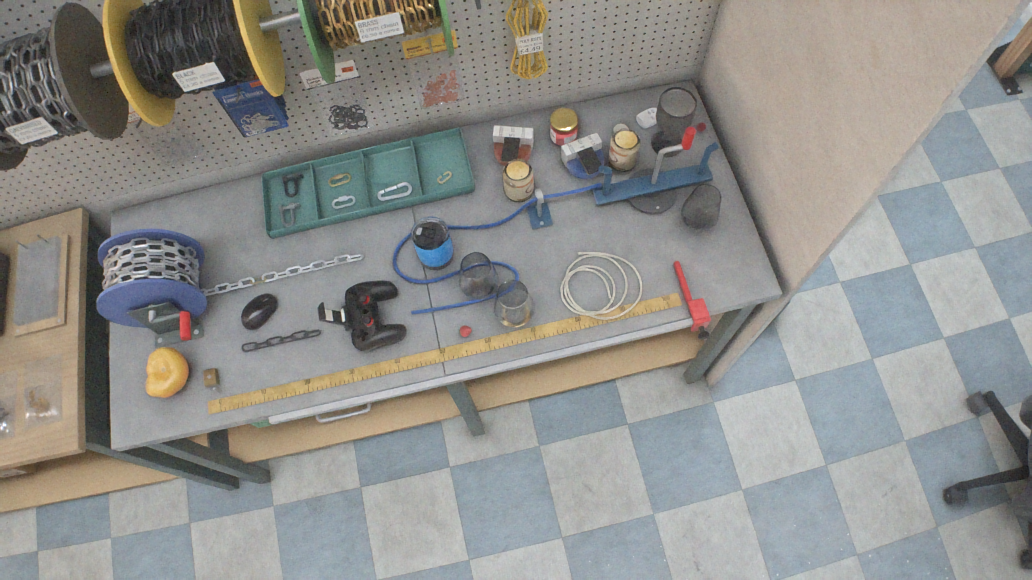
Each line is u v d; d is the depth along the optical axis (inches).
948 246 96.28
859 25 39.86
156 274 53.38
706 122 65.87
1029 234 96.58
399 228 62.55
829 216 49.42
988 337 90.66
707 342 77.03
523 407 89.67
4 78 38.31
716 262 60.13
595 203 62.81
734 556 81.42
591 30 58.58
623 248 60.97
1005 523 80.86
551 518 84.12
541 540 83.14
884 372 89.47
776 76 52.21
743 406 88.58
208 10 39.09
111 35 37.58
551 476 86.12
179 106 54.69
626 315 58.48
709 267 59.97
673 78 67.44
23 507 77.66
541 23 52.35
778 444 86.47
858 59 40.95
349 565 82.64
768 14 50.82
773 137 55.38
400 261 61.26
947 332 91.22
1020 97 106.52
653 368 82.30
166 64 40.01
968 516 81.55
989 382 88.18
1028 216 97.76
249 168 64.66
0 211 59.90
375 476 86.84
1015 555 79.20
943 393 87.94
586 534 83.22
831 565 80.36
